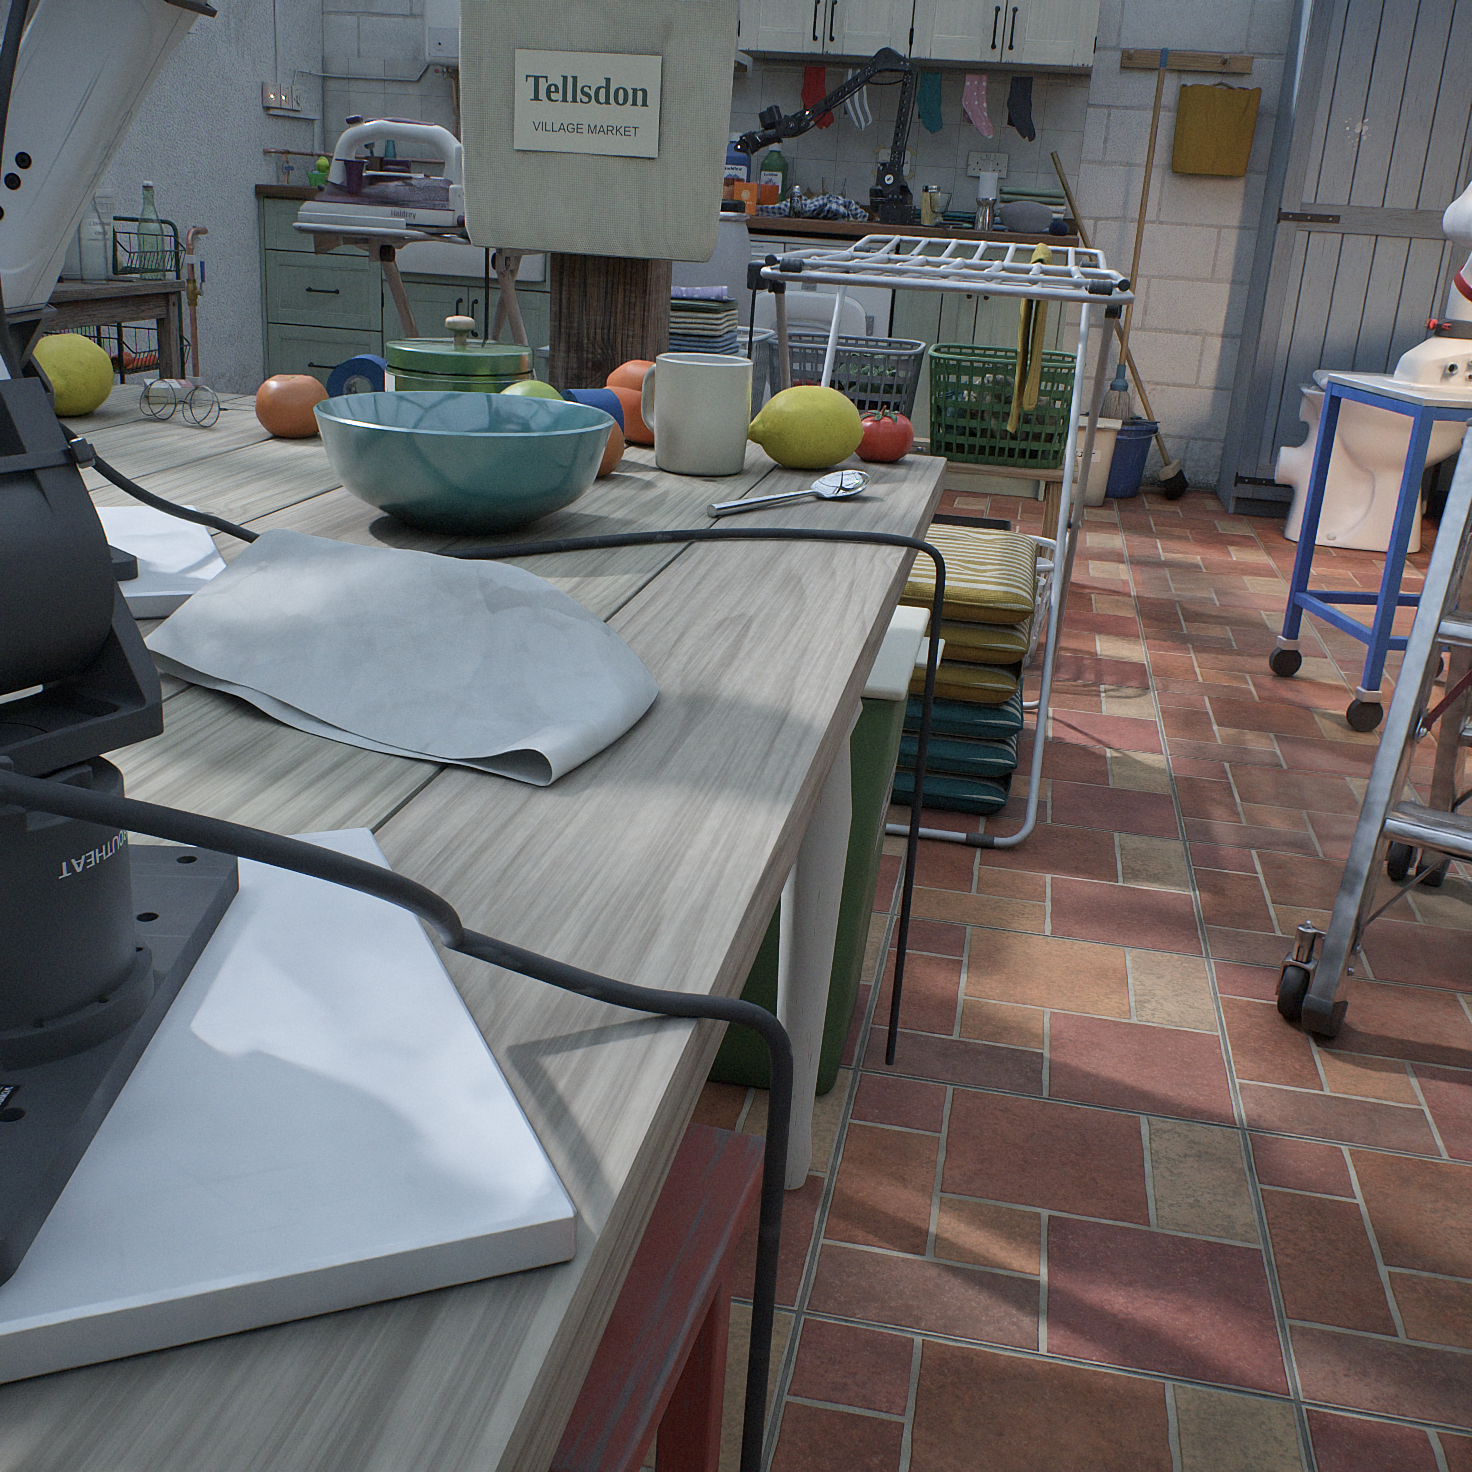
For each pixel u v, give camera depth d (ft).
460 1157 1.180
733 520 3.773
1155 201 19.205
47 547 1.200
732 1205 2.845
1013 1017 6.694
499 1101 1.255
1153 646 12.640
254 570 2.429
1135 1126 5.947
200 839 1.117
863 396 13.351
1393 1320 4.976
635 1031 1.466
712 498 4.027
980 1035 6.532
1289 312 17.782
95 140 2.597
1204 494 19.847
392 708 2.191
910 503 4.128
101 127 2.588
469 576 2.263
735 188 18.240
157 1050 1.296
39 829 1.164
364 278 19.429
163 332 14.561
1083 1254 5.196
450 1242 1.094
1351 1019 6.857
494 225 5.707
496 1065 1.311
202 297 18.376
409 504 3.289
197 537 3.058
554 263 5.932
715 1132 3.063
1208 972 7.213
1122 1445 4.397
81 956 1.219
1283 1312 4.983
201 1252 1.060
